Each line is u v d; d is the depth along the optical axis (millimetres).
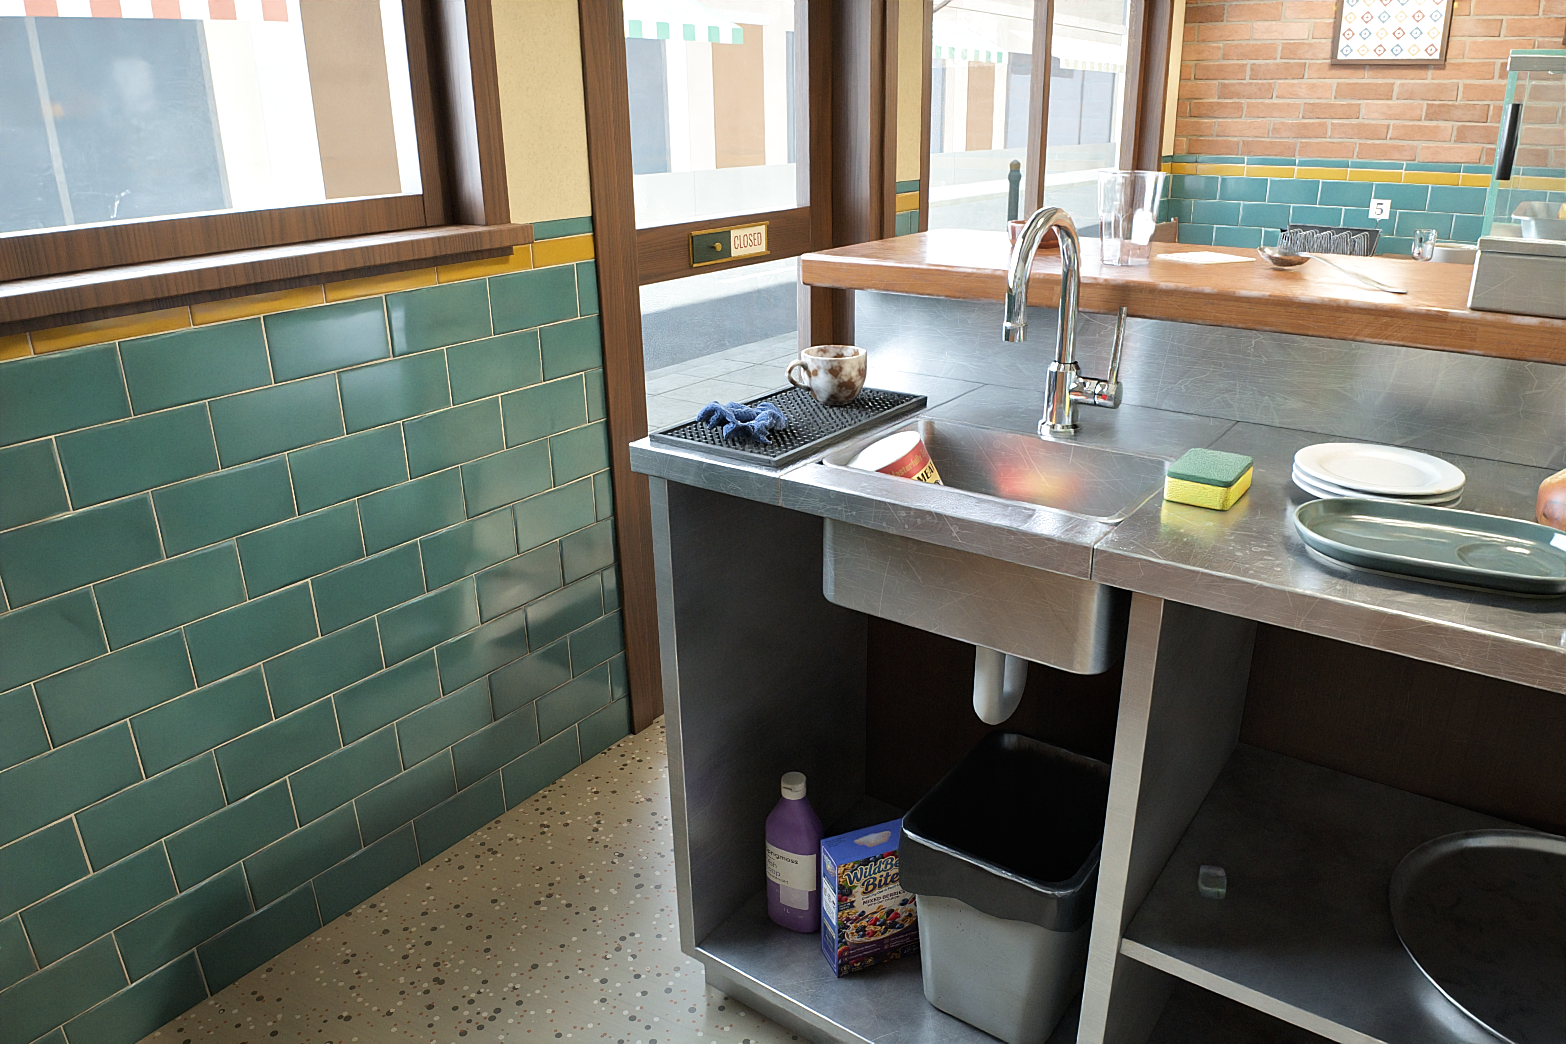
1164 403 1376
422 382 1722
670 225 2281
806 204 2675
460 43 1666
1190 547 944
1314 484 1027
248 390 1489
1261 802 1320
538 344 1903
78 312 1283
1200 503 1037
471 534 1866
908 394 1435
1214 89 4322
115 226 1374
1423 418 1197
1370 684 1324
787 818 1521
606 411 2076
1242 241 4438
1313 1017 1000
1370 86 3984
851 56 2582
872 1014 1429
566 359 1964
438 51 1702
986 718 1290
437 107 1732
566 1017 1587
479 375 1811
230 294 1436
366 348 1627
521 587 1987
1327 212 4209
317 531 1620
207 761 1542
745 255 2486
